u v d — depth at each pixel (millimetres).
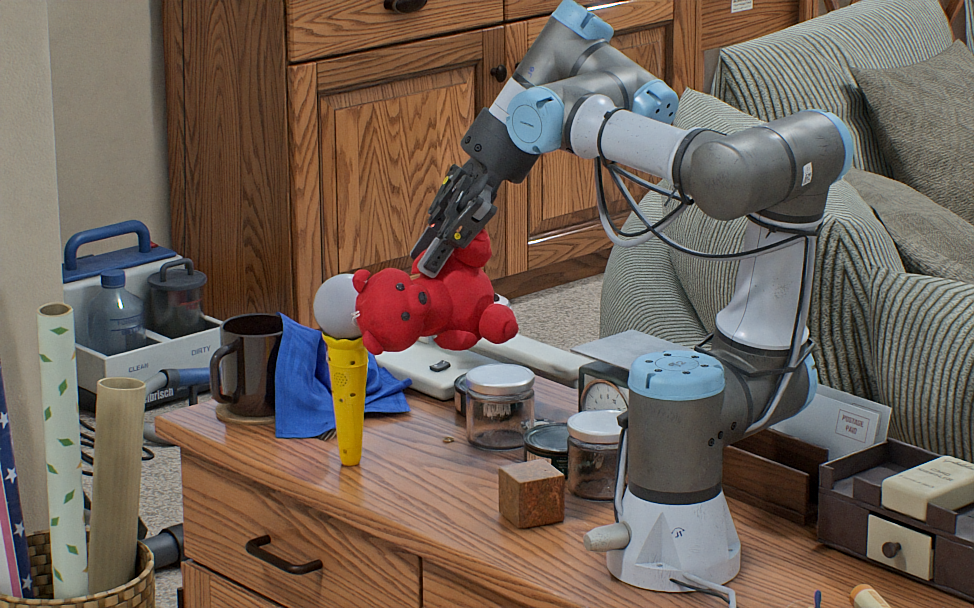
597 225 5727
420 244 2730
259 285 5296
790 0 6266
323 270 5239
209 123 5305
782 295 2532
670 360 2514
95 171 5350
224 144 5282
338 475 2798
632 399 2500
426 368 3049
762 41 3928
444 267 2709
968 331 2786
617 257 3656
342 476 2795
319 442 2889
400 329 2644
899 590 2513
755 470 2696
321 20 5086
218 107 5270
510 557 2592
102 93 5317
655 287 3491
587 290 5729
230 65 5208
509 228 5550
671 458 2488
